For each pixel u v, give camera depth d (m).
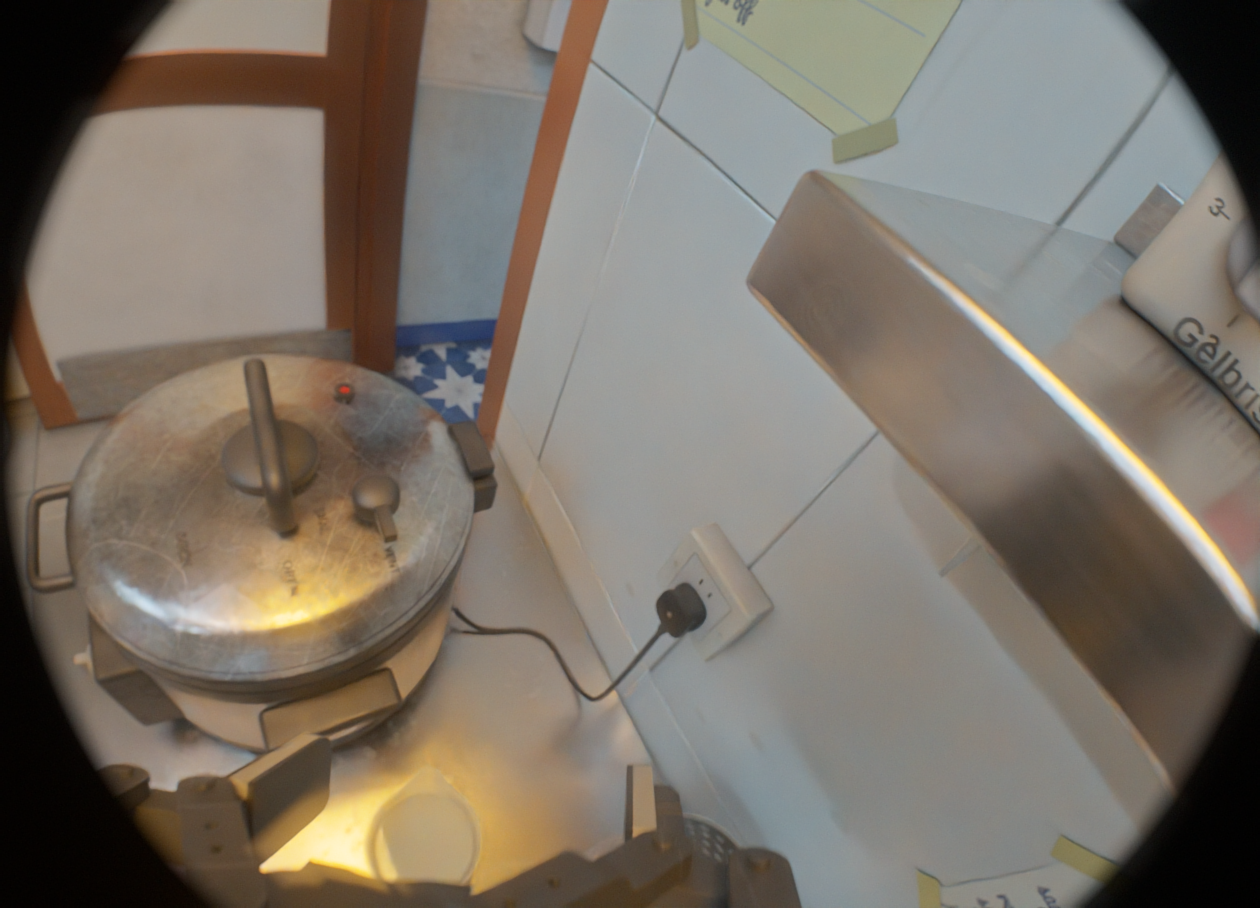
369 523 0.397
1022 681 0.280
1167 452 0.064
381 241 1.570
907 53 0.269
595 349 0.573
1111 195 0.213
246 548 0.350
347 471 0.414
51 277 1.084
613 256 0.518
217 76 1.016
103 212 1.073
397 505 0.395
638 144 0.460
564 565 0.731
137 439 0.371
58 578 0.309
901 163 0.288
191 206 1.190
